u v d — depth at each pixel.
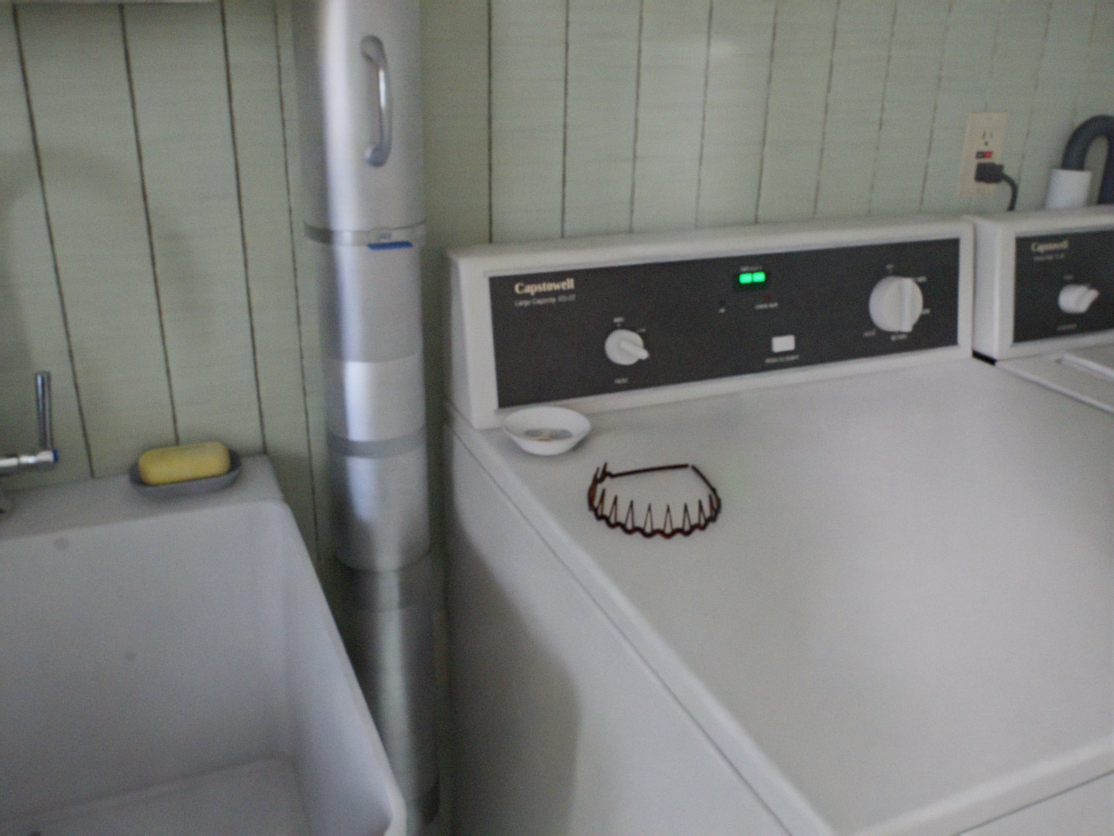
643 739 0.716
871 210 1.299
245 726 1.044
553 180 1.105
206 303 1.002
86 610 0.938
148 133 0.924
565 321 1.026
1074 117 1.387
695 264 1.075
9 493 0.976
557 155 1.096
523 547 0.906
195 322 1.005
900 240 1.180
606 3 1.055
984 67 1.289
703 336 1.094
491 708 1.079
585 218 1.138
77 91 0.887
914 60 1.240
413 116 0.879
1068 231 1.262
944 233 1.209
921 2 1.213
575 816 0.874
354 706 0.691
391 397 0.958
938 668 0.650
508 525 0.937
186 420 1.037
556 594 0.842
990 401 1.114
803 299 1.139
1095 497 0.891
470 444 1.017
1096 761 0.583
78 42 0.874
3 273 0.917
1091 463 0.960
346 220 0.880
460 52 1.013
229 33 0.921
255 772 1.053
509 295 0.997
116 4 0.875
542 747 0.934
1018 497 0.888
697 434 1.009
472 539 1.057
